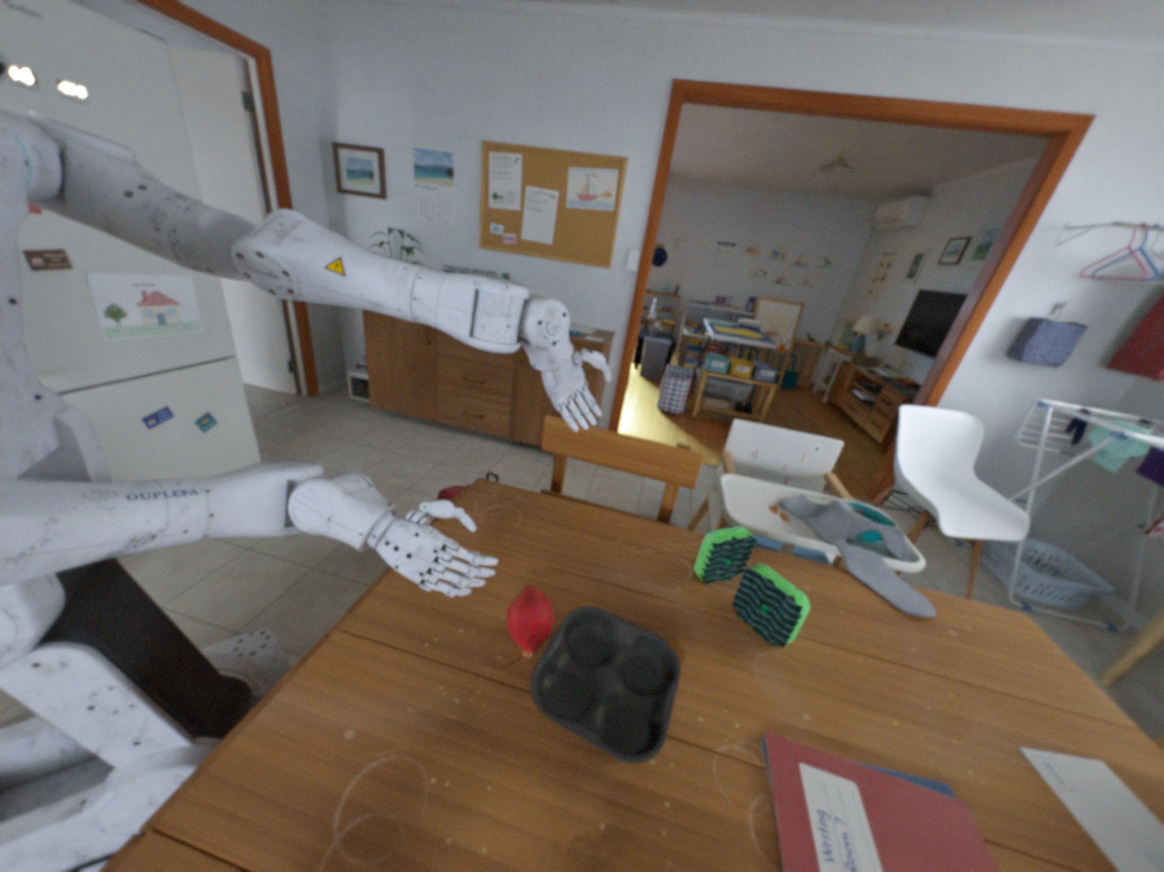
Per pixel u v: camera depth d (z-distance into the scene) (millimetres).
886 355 4544
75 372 1252
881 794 471
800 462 1294
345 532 543
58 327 1196
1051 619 1903
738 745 506
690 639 639
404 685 515
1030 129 1891
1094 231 1970
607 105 2209
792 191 5610
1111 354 2138
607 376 762
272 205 2470
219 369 1665
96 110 1176
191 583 1441
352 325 3095
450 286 541
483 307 551
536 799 429
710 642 639
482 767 448
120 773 578
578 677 552
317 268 521
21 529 345
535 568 731
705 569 743
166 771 583
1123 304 2050
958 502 1941
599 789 445
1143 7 1529
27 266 1114
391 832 390
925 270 4177
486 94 2316
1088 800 503
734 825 432
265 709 470
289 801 400
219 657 739
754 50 1992
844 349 4713
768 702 563
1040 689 646
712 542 719
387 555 573
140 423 1442
